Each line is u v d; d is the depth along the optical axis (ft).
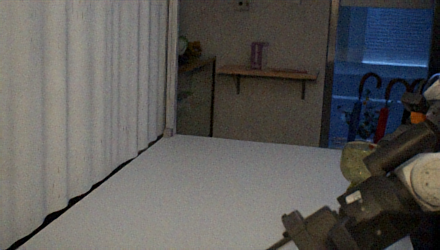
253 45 10.148
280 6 10.496
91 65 4.402
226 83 11.007
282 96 10.726
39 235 3.618
